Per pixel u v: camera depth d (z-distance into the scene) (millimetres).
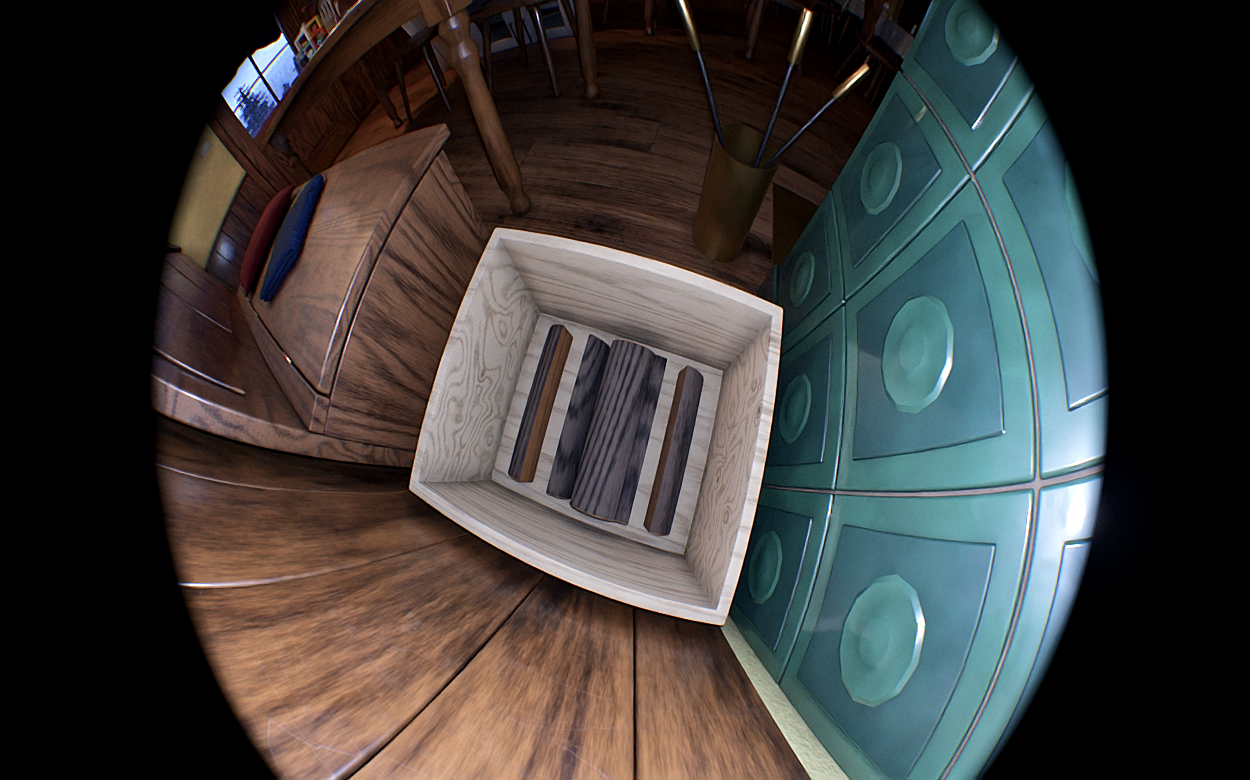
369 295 272
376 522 239
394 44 977
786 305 515
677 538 570
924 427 146
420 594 185
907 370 173
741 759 109
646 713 158
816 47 1312
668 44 1075
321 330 223
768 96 959
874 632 127
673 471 548
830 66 1204
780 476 409
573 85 958
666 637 292
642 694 182
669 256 744
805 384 383
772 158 466
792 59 245
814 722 138
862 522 202
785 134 887
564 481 559
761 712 162
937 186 120
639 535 573
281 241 239
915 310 168
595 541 473
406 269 331
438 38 840
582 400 585
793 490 360
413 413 419
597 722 138
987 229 68
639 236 759
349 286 234
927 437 140
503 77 1031
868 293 255
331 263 246
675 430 557
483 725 99
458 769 59
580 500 515
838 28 1770
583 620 281
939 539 103
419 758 51
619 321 588
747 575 406
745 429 407
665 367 583
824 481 289
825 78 1110
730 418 498
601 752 111
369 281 266
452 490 396
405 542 246
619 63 1005
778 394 483
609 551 444
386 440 356
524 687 149
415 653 121
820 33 1484
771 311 387
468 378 441
